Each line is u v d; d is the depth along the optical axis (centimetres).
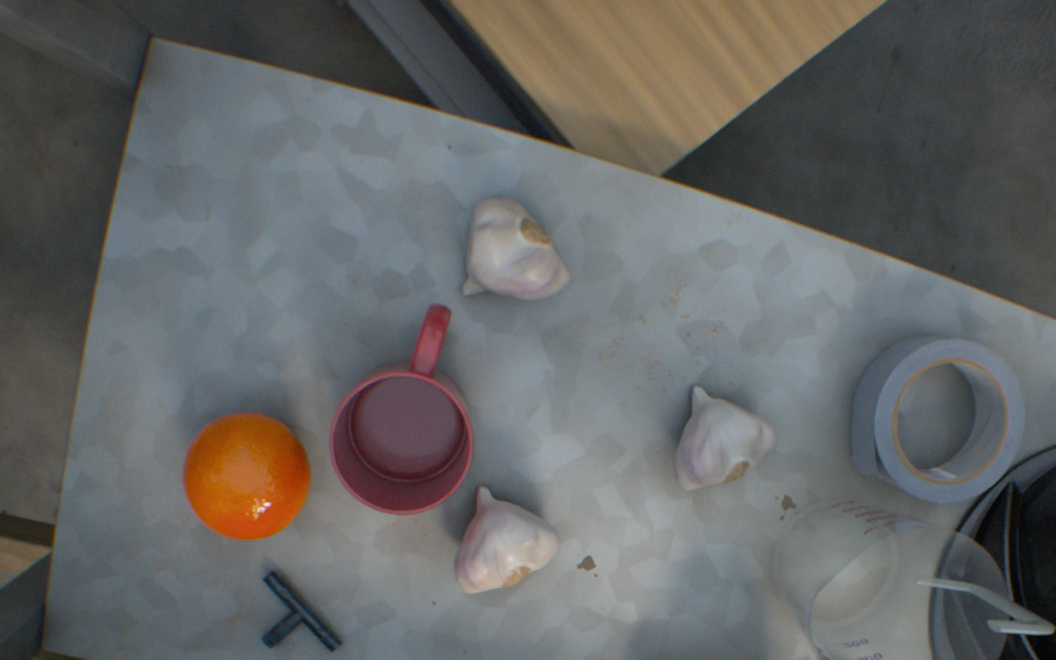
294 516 65.1
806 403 74.4
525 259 62.7
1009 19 139.0
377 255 65.6
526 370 69.9
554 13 65.8
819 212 143.2
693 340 71.4
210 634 71.1
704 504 75.2
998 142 144.6
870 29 136.2
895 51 137.8
